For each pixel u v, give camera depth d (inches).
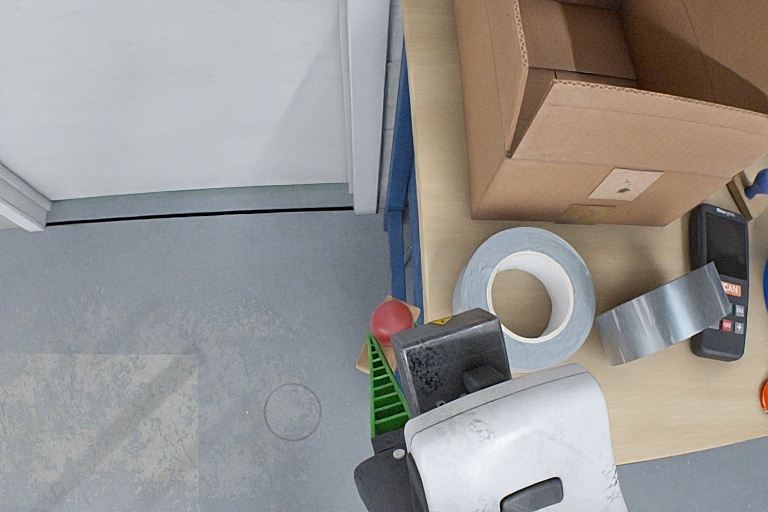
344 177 58.44
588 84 12.00
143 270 58.62
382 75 33.91
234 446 54.45
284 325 56.98
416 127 22.77
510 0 12.60
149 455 54.36
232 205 59.92
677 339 15.74
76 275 58.71
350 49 31.18
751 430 19.51
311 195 59.93
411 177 44.08
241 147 50.87
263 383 55.76
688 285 15.79
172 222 59.70
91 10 30.23
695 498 51.43
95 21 31.36
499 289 21.20
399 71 34.39
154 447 54.53
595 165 16.38
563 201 19.43
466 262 21.46
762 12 13.05
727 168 15.31
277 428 54.77
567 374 6.50
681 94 19.00
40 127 43.79
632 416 19.95
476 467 6.12
